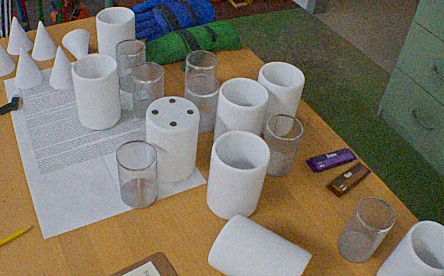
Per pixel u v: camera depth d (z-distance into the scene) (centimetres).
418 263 50.8
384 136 204.0
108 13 93.7
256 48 253.1
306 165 79.7
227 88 76.4
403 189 178.5
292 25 280.1
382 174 184.4
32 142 78.1
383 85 237.7
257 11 289.8
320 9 296.9
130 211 68.8
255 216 70.1
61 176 72.7
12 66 94.4
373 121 211.9
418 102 185.5
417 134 191.3
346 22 293.6
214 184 65.1
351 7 315.1
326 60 251.0
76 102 79.5
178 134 65.8
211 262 58.1
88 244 63.4
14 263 59.2
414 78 183.6
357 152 193.7
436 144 181.9
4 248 60.8
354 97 225.7
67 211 67.4
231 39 104.8
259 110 71.7
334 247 66.5
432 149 184.9
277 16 287.9
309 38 269.1
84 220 66.5
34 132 80.1
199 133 83.3
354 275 62.7
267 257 54.7
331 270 63.3
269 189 74.7
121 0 287.4
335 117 211.3
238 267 55.6
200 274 61.4
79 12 165.2
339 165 79.7
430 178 184.8
